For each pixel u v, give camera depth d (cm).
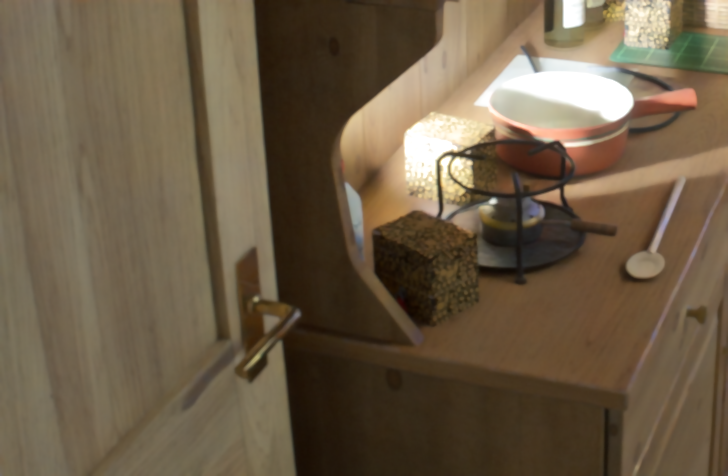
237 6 143.0
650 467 187.6
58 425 120.5
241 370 139.4
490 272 188.1
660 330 176.9
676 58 259.2
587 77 228.8
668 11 260.7
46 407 116.3
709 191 210.9
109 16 123.6
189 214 140.3
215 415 145.8
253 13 146.4
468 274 178.1
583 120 230.4
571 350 171.0
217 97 140.9
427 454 176.2
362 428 177.8
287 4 160.7
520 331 174.8
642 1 261.5
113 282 127.8
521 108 228.1
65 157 119.0
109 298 127.3
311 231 169.9
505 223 191.0
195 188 141.0
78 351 122.9
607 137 213.2
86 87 121.2
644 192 210.4
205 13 137.0
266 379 156.6
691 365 208.9
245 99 146.5
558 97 230.1
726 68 255.0
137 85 129.1
